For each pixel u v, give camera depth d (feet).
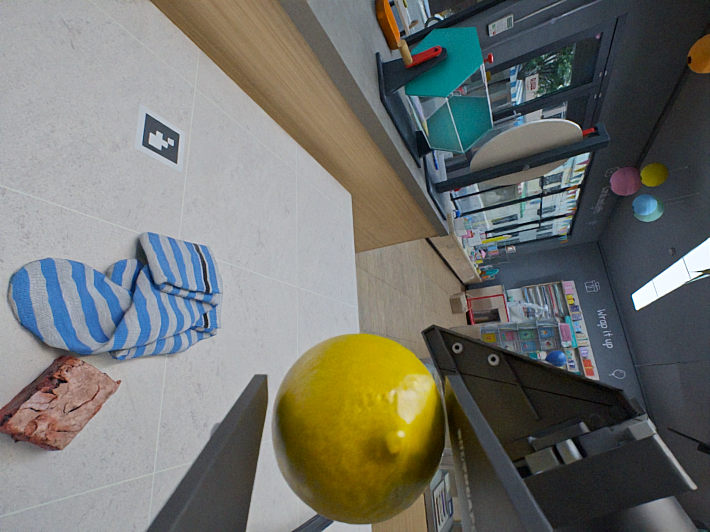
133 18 1.478
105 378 1.014
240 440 0.301
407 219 4.267
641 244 17.335
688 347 14.557
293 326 2.105
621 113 12.258
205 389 1.461
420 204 3.831
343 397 0.318
